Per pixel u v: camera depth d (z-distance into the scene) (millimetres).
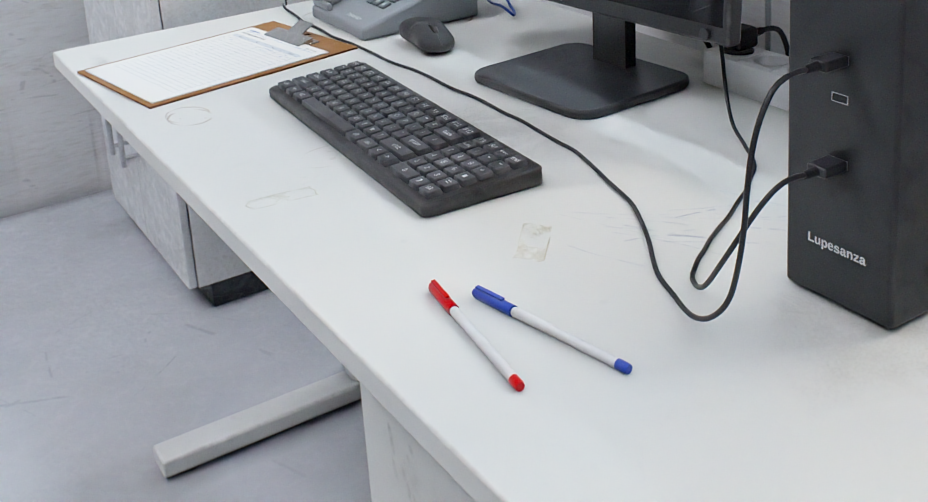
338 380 1989
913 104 763
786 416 719
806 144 834
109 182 2987
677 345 806
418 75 1451
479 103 1333
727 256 798
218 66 1528
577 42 1551
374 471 891
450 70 1463
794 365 773
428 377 786
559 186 1087
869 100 776
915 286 804
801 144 838
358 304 891
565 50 1478
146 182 2451
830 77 802
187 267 2288
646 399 746
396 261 957
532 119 1270
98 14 2548
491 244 977
